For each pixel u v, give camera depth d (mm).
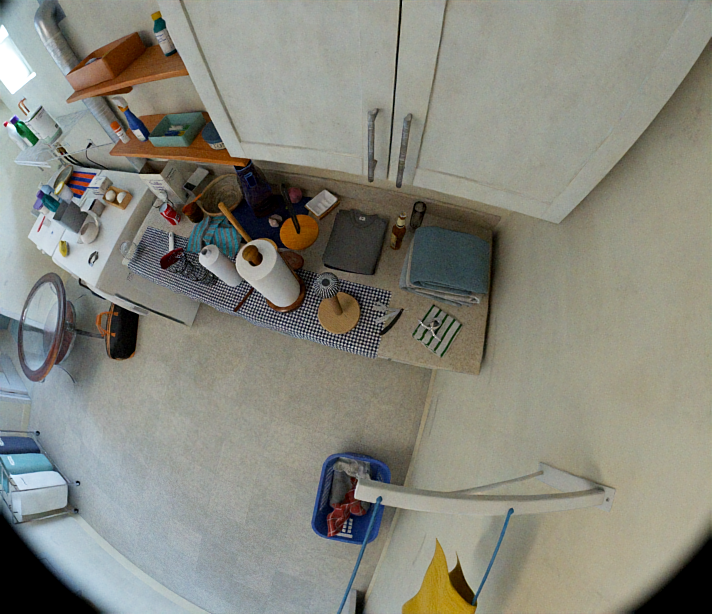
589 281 457
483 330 936
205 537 1123
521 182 482
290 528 1230
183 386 1635
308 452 1484
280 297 856
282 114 486
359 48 334
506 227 1031
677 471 125
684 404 162
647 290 291
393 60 334
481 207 1035
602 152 338
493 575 315
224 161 757
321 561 1115
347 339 930
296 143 556
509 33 252
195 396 1610
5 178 1036
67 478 1013
